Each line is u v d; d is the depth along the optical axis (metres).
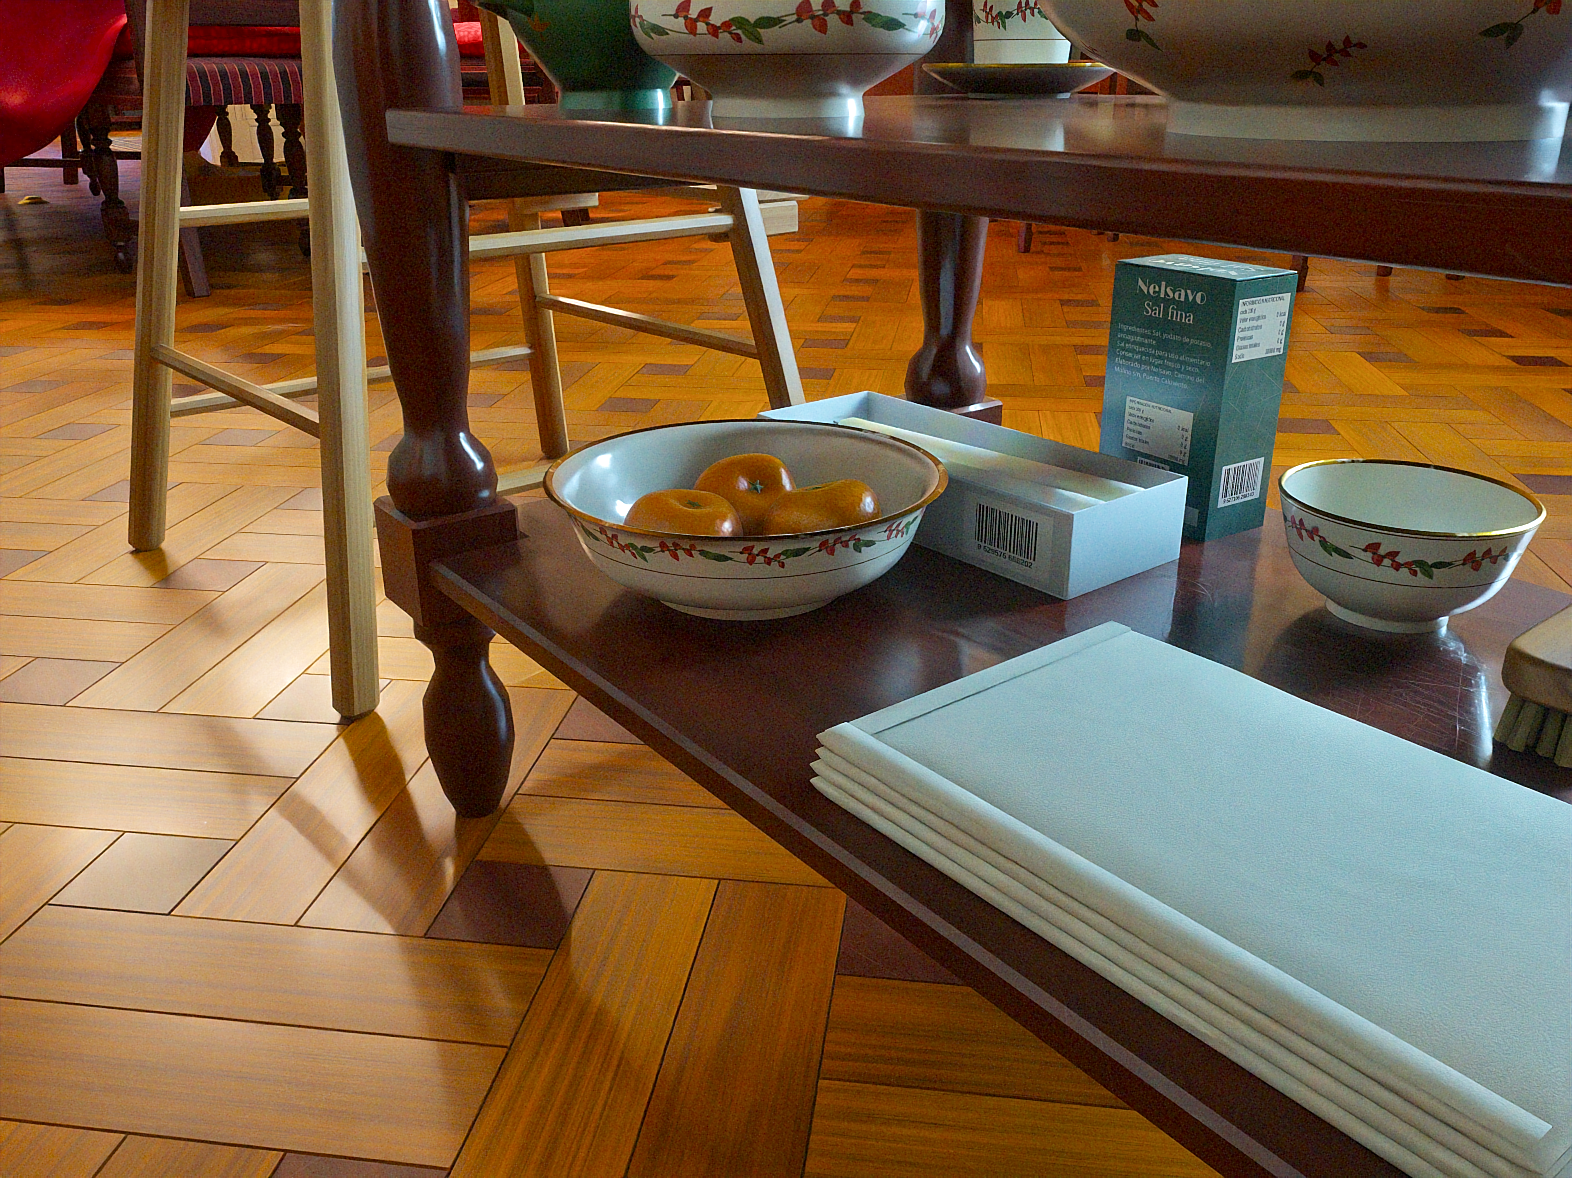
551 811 0.839
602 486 0.715
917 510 0.624
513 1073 0.621
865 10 0.476
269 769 0.890
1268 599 0.672
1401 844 0.422
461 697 0.789
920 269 0.948
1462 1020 0.344
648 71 0.609
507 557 0.734
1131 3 0.340
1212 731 0.491
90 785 0.871
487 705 0.796
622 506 0.727
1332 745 0.482
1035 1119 0.593
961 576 0.704
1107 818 0.435
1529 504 0.627
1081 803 0.444
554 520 0.793
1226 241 0.284
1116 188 0.304
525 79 3.421
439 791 0.862
